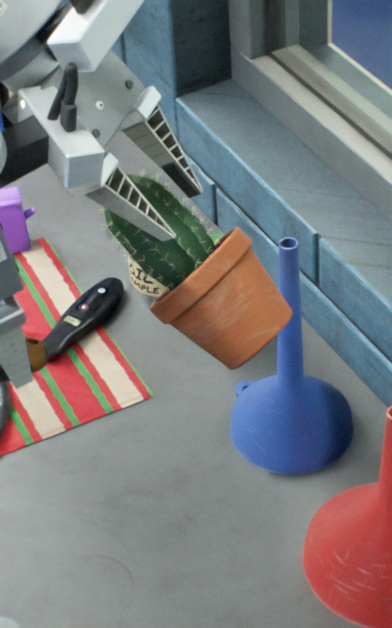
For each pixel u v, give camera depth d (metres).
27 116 0.883
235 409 1.259
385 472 1.063
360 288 1.237
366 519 1.097
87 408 1.298
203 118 1.440
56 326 1.360
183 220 0.995
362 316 1.255
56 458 1.255
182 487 1.219
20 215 1.451
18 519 1.204
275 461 1.218
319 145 1.362
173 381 1.320
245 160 1.379
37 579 1.154
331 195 1.327
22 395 1.317
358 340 1.282
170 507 1.203
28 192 1.564
